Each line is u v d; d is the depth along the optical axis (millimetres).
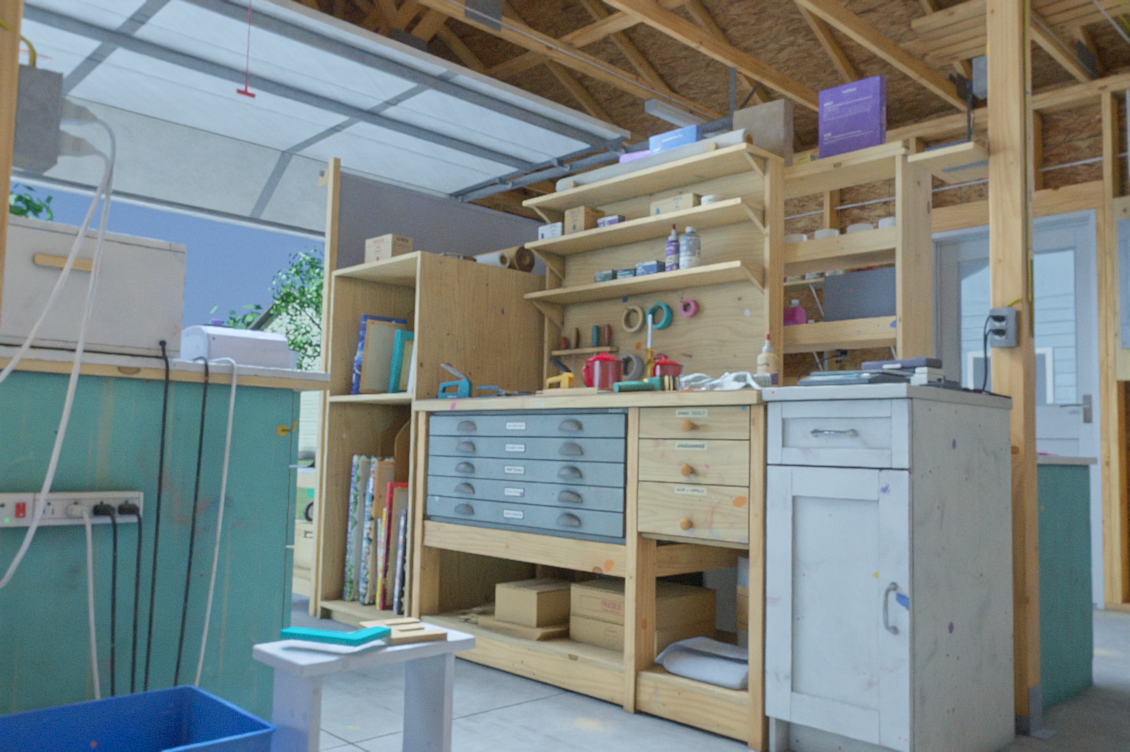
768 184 3081
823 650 2157
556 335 3856
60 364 1510
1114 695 2882
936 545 2111
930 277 3033
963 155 2619
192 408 1680
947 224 5236
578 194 3588
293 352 4632
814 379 2219
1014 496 2511
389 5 4644
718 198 3135
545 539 2874
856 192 5816
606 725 2445
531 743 2282
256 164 5357
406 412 3997
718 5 5448
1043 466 2759
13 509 1448
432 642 1386
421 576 3328
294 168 5494
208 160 5198
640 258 3577
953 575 2169
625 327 3567
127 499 1564
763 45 5596
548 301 3791
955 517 2189
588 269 3780
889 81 5501
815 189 3335
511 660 2949
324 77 4317
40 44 4007
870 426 2111
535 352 3855
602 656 2734
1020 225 2550
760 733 2260
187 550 1664
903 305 2888
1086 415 4769
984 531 2307
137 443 1610
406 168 5663
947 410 2181
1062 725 2545
